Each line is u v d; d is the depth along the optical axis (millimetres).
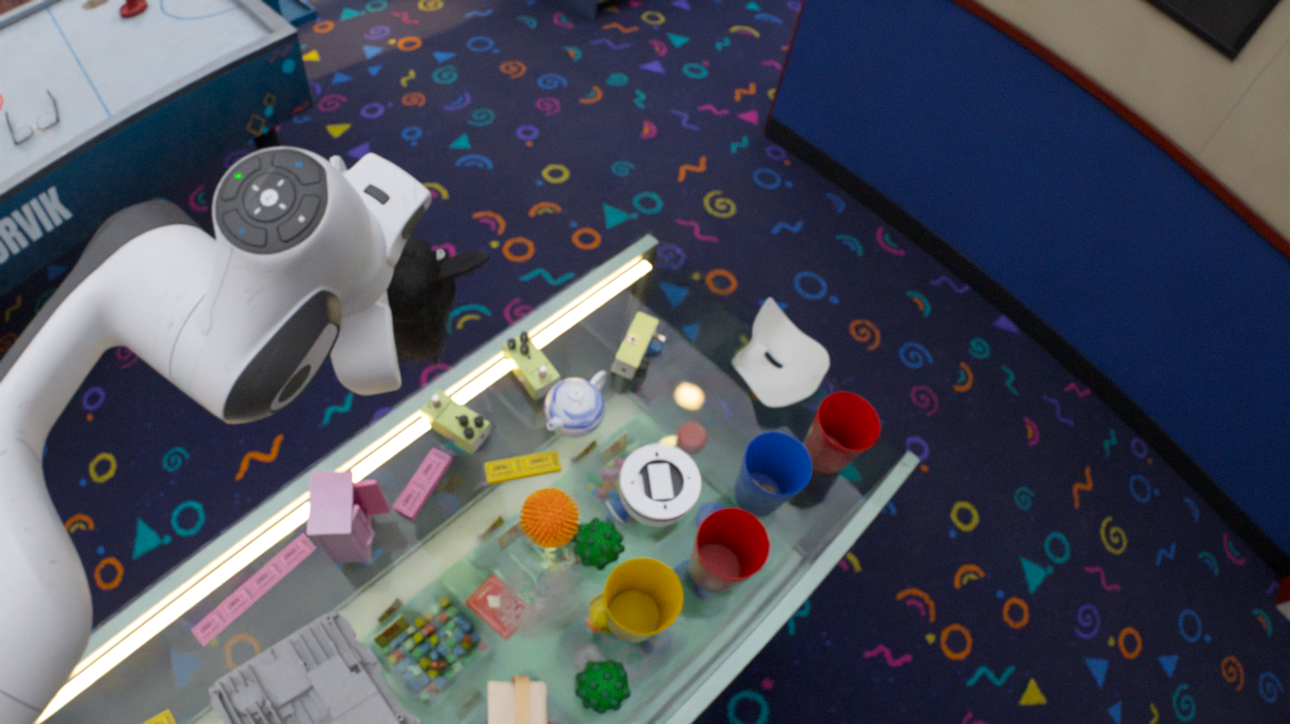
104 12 1811
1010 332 2449
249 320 402
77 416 1905
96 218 1604
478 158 2646
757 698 1702
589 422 987
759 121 2935
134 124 1529
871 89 2388
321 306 438
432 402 988
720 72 3107
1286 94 1331
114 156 1538
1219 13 1354
